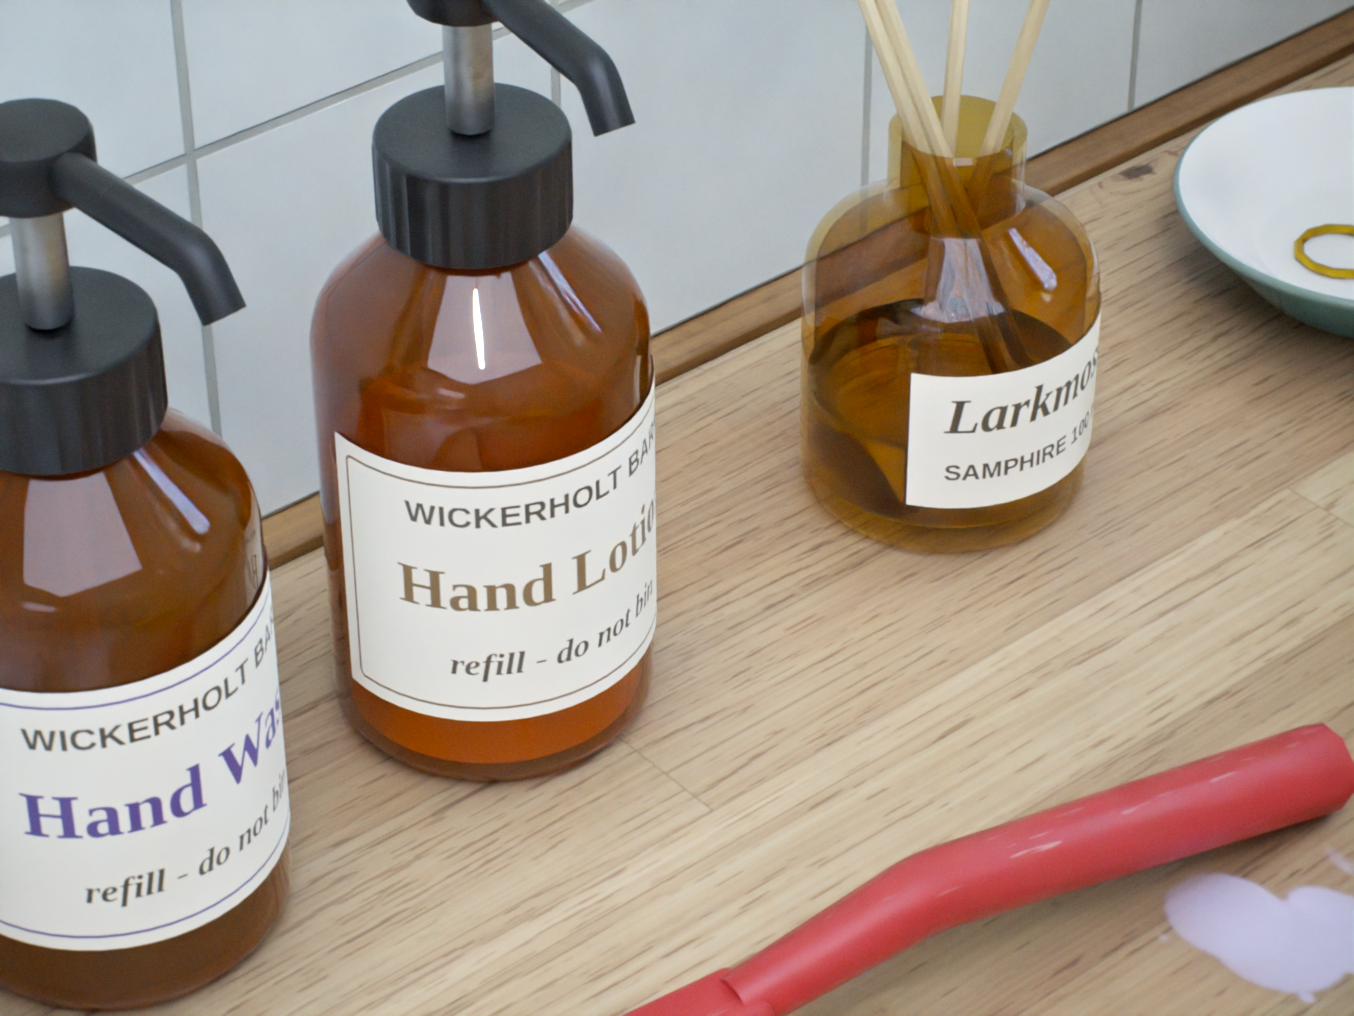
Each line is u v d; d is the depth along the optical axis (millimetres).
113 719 648
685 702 769
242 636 660
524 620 720
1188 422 854
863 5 774
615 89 640
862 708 767
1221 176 912
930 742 758
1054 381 791
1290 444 846
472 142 689
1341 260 898
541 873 725
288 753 757
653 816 739
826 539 817
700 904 717
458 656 724
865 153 907
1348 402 860
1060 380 792
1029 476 801
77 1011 694
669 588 803
